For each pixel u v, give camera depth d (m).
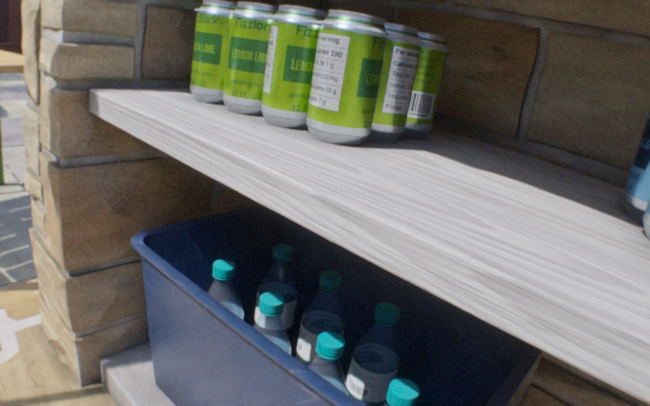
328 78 0.414
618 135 0.511
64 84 0.520
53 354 0.731
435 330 0.653
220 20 0.507
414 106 0.521
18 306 0.827
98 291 0.644
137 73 0.588
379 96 0.467
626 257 0.275
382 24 0.411
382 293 0.705
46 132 0.566
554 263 0.246
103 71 0.545
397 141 0.507
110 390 0.674
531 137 0.582
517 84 0.579
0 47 4.668
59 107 0.522
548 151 0.576
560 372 0.601
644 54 0.475
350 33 0.396
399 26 0.447
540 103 0.567
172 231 0.623
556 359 0.607
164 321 0.574
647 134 0.355
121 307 0.684
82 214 0.588
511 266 0.232
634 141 0.499
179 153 0.407
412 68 0.468
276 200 0.327
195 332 0.524
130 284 0.687
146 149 0.635
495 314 0.229
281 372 0.429
